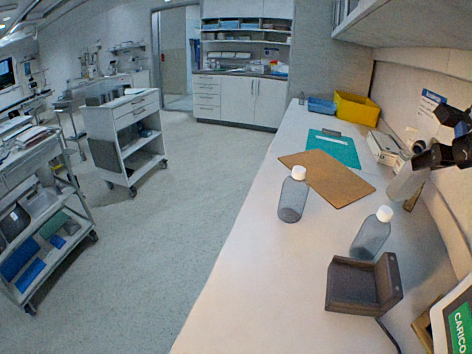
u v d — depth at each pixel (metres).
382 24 0.461
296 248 0.433
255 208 0.536
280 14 2.659
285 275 0.379
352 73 1.354
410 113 0.761
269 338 0.278
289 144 0.858
